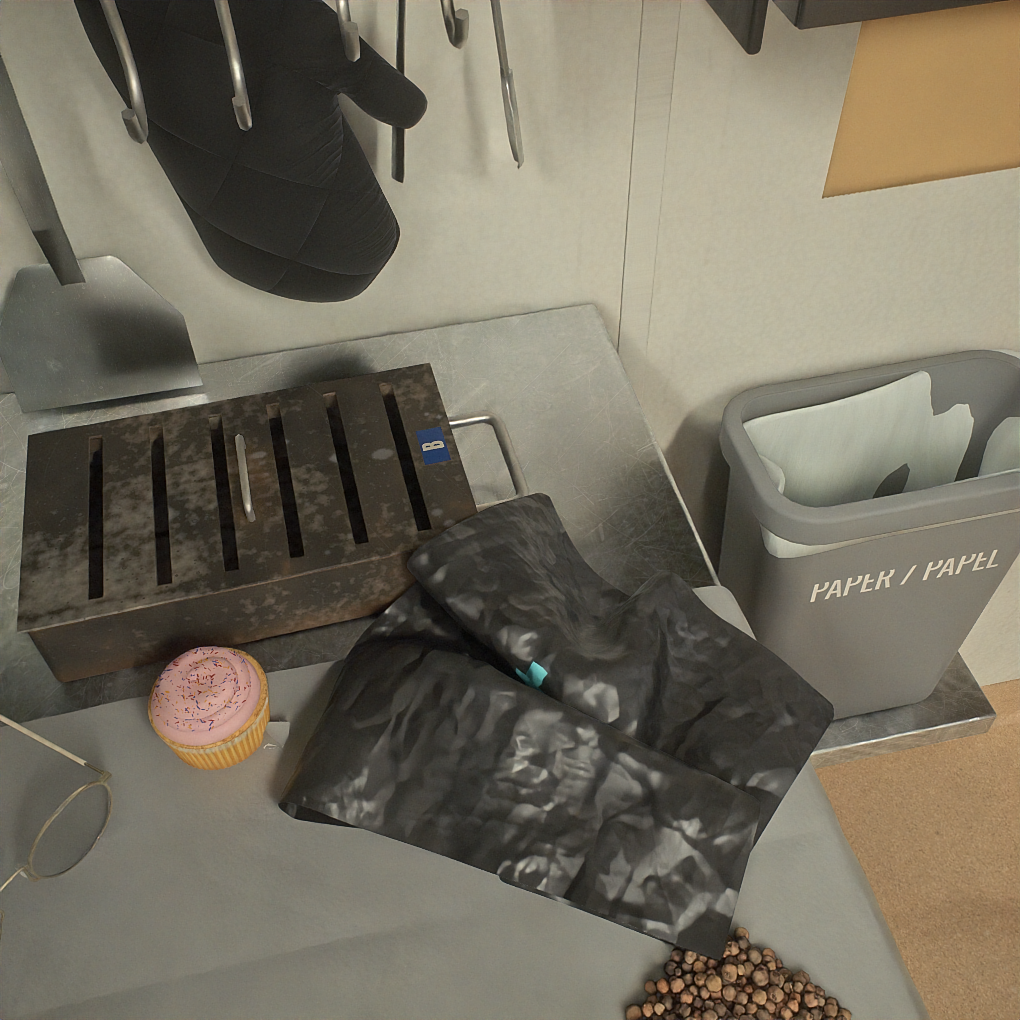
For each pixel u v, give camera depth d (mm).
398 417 733
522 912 522
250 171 643
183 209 734
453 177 760
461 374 787
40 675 621
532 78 720
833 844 541
